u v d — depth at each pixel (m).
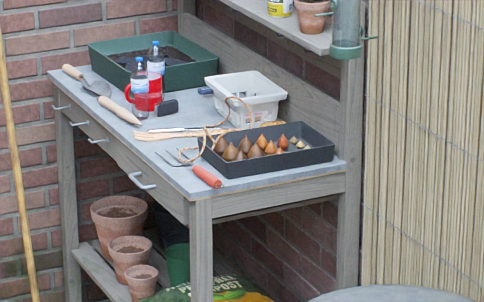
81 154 4.600
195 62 4.186
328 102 3.694
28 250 4.314
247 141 3.668
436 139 3.315
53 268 4.691
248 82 4.039
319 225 3.975
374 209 3.636
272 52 4.067
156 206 4.614
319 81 3.836
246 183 3.538
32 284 4.326
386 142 3.522
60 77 4.332
